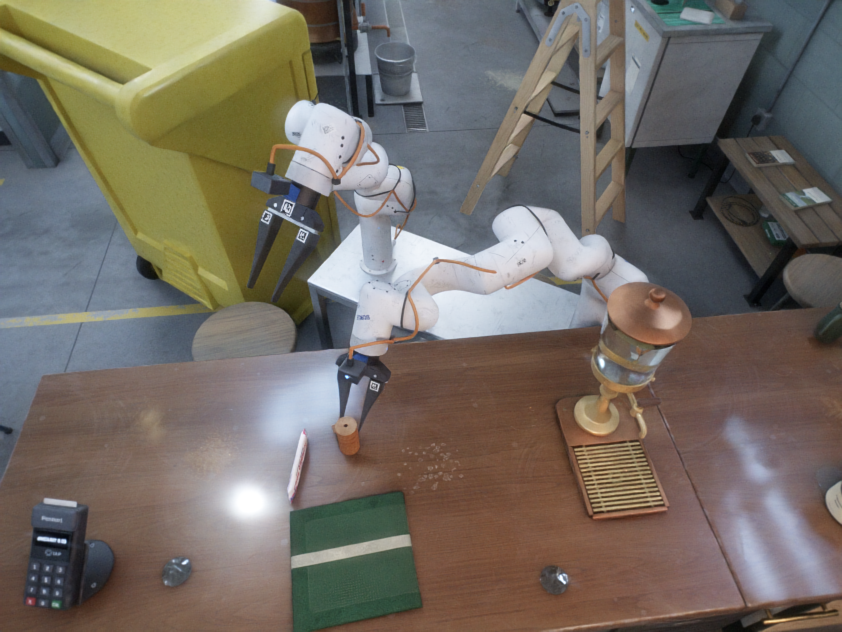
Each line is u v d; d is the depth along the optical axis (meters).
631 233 3.106
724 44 2.797
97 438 1.219
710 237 3.098
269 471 1.179
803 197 2.585
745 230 2.915
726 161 2.912
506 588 1.044
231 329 1.759
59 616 1.002
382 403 1.289
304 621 0.993
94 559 1.052
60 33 1.692
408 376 1.337
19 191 3.213
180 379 1.319
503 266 1.069
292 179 0.886
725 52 2.830
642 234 3.102
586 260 1.140
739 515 1.143
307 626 0.988
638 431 1.240
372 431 1.243
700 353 1.400
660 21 2.753
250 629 0.994
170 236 2.290
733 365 1.379
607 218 3.183
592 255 1.145
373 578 1.042
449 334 1.654
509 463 1.202
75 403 1.273
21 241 2.957
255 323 1.777
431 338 1.679
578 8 2.186
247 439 1.224
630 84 3.073
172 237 2.285
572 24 2.554
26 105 3.128
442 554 1.080
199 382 1.314
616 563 1.077
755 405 1.308
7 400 2.356
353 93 3.610
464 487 1.166
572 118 3.840
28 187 3.237
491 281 1.072
